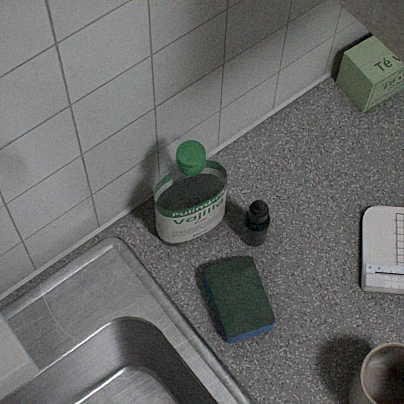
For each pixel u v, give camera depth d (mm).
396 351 917
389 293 1028
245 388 971
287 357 989
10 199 850
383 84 1103
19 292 1019
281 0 911
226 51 918
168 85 890
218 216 1029
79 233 1029
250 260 1010
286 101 1148
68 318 1003
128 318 1008
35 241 964
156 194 940
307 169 1106
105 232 1058
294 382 975
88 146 875
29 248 967
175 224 985
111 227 1062
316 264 1044
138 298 1017
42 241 976
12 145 776
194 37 848
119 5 718
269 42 972
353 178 1101
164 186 992
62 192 916
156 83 869
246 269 1005
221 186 957
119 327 1027
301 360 987
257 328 973
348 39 1127
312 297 1024
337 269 1041
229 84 988
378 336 1002
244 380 975
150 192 1079
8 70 684
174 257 1045
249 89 1037
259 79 1034
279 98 1126
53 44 698
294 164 1109
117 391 1135
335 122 1140
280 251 1051
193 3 796
